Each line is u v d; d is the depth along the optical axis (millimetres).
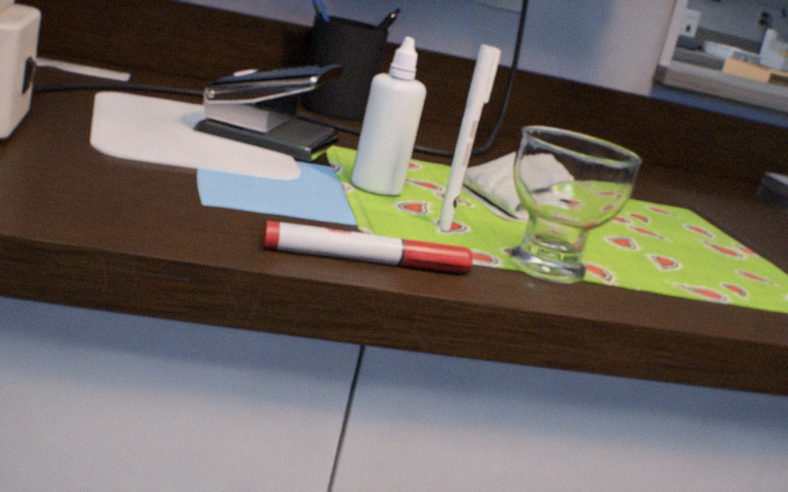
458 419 653
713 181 1204
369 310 586
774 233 990
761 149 1245
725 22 4823
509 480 678
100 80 970
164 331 595
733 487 718
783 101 1216
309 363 620
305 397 628
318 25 1029
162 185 681
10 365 585
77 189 632
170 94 978
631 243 809
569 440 675
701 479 709
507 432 664
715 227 952
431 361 635
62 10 1040
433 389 642
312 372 622
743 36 4866
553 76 1167
